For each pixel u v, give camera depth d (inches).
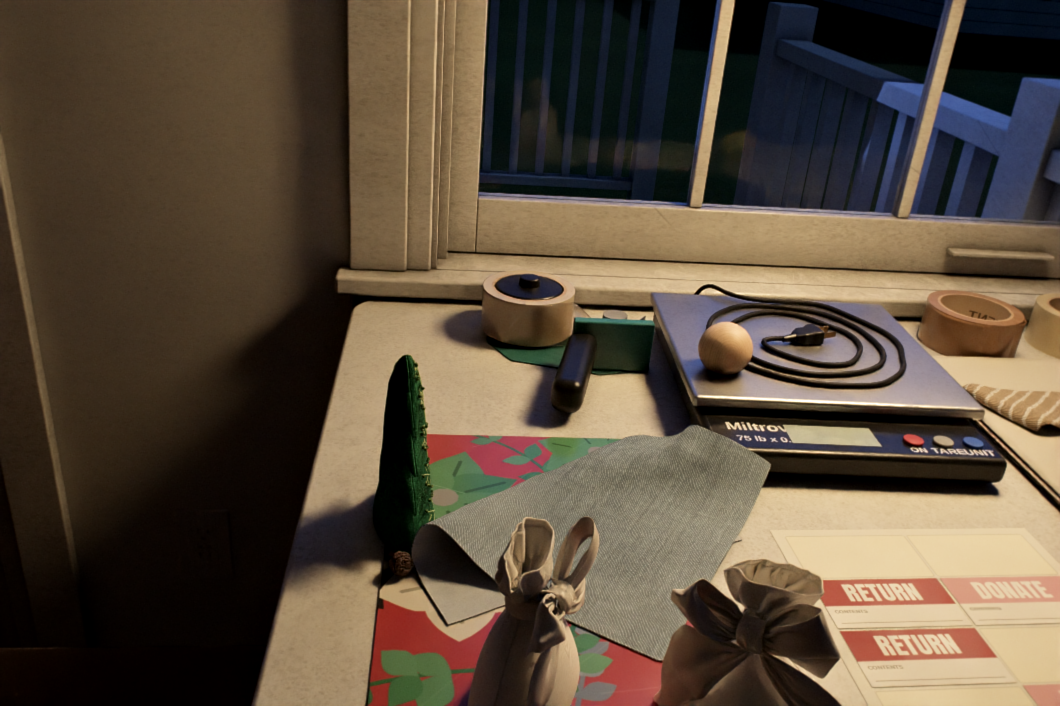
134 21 37.00
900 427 31.98
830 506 29.32
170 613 50.33
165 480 46.58
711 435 30.09
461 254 44.64
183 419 45.13
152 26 37.14
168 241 41.12
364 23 37.05
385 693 20.94
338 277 40.90
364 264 41.57
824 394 32.48
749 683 18.64
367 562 25.14
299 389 44.90
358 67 37.79
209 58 37.85
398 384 24.43
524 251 44.94
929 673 22.86
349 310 43.27
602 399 34.71
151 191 40.07
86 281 41.64
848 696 22.01
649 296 42.43
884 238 46.13
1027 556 27.65
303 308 43.04
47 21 36.75
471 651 22.33
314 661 21.75
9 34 36.86
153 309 42.48
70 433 44.98
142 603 49.88
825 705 17.63
